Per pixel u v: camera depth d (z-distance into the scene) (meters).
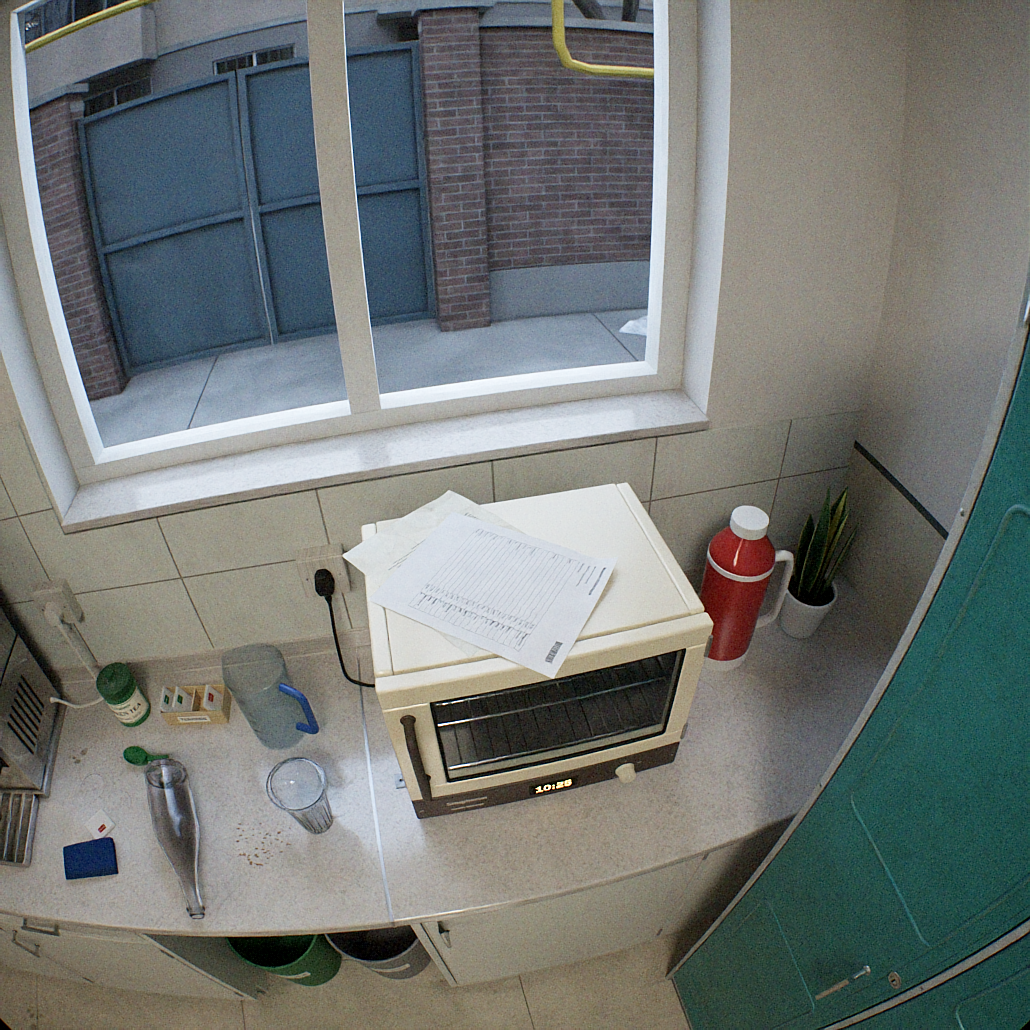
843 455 1.309
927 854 0.475
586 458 1.158
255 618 1.197
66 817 0.903
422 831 0.965
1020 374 0.350
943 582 0.468
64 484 0.991
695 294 1.115
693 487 1.256
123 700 1.054
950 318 0.930
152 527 1.026
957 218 0.839
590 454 1.155
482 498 1.157
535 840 0.950
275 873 0.884
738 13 0.737
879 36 0.770
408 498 1.121
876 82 0.827
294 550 1.127
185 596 1.127
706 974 1.087
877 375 1.177
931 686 0.488
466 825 0.975
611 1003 1.336
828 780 0.670
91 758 1.022
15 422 0.838
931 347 0.999
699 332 1.132
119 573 1.061
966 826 0.423
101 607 1.093
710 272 1.043
